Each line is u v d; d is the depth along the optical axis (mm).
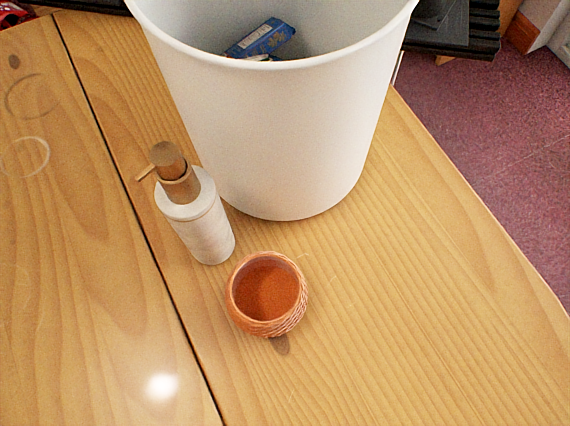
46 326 489
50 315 494
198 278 510
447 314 493
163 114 604
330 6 482
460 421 449
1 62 642
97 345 481
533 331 485
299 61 277
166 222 539
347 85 319
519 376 466
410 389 462
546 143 1456
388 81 385
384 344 480
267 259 485
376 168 569
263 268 502
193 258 520
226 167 432
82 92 621
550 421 449
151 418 451
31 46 654
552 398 458
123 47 653
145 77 630
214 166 452
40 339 484
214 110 340
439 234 532
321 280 509
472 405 455
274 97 309
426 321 490
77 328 488
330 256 521
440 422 449
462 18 623
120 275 512
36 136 590
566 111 1507
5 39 660
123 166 571
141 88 622
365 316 492
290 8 501
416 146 582
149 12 373
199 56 280
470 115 1503
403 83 1560
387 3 409
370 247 525
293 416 452
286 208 494
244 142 371
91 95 617
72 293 504
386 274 512
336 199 523
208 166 471
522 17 1547
